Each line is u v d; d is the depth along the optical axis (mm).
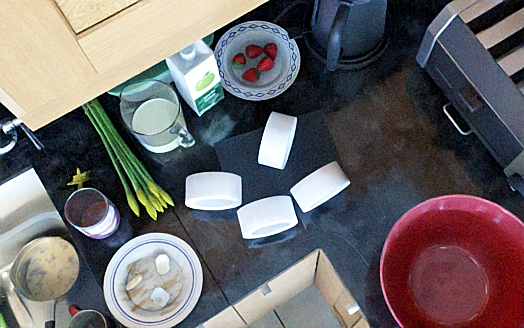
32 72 967
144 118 1475
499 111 1351
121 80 1125
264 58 1534
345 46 1496
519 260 1344
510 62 1325
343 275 1420
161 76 1483
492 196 1467
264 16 1601
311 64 1564
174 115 1476
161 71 1476
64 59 982
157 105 1483
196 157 1500
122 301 1395
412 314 1373
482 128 1448
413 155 1496
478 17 1364
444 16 1374
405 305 1376
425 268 1418
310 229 1449
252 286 1415
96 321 1636
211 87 1447
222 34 1589
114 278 1407
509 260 1367
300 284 2002
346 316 1942
